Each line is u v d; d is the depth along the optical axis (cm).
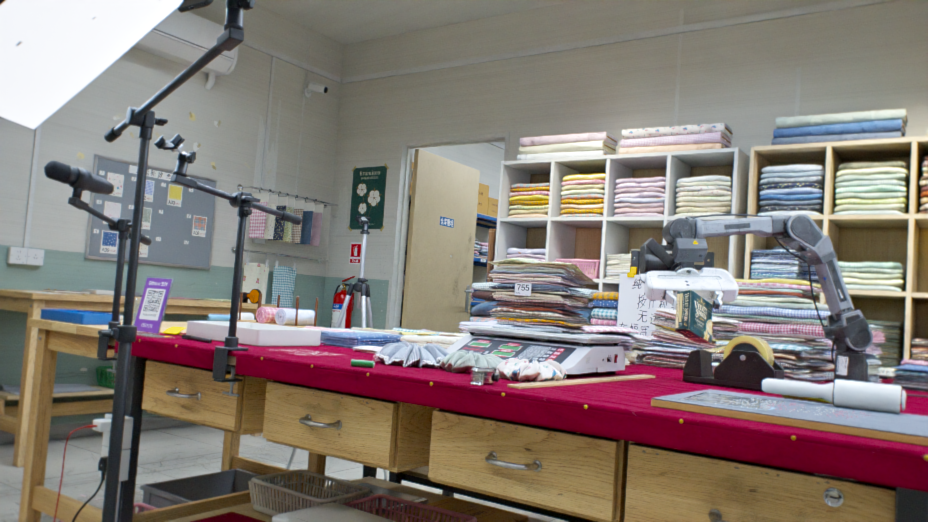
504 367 154.9
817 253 174.3
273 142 539.9
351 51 591.4
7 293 367.1
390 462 158.0
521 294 185.3
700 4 433.9
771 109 406.3
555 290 180.5
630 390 150.0
